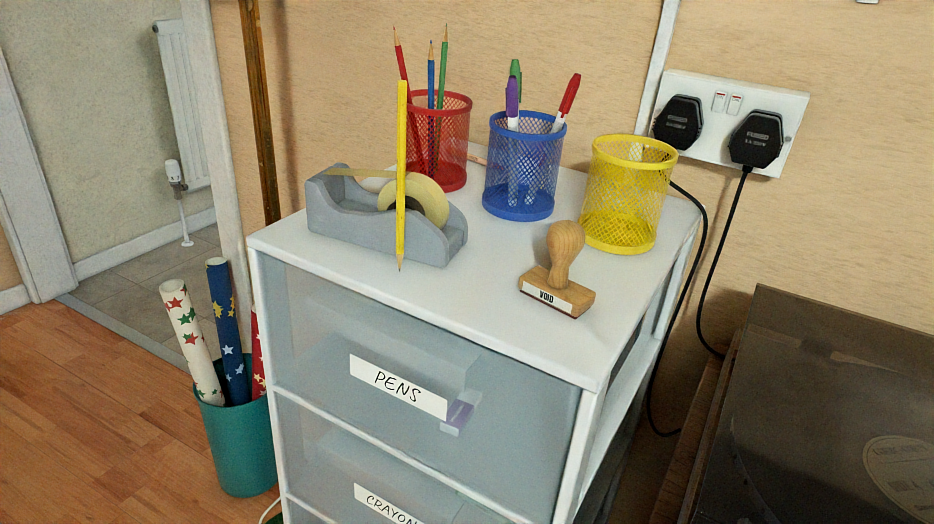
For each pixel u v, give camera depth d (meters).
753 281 0.748
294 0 0.925
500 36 0.780
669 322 0.806
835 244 0.683
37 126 1.803
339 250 0.563
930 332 0.674
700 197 0.737
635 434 0.945
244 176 1.165
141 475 1.414
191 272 2.149
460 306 0.500
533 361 0.454
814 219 0.683
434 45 0.834
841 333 0.722
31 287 1.897
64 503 1.341
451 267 0.552
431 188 0.540
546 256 0.583
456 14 0.798
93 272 2.083
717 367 0.741
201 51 1.052
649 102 0.708
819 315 0.725
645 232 0.637
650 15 0.680
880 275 0.674
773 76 0.645
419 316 0.497
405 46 0.859
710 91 0.650
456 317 0.486
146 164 2.140
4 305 1.871
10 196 1.758
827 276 0.702
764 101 0.628
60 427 1.518
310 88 0.984
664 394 0.885
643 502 0.997
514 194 0.627
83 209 1.999
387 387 0.561
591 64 0.736
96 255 2.074
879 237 0.659
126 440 1.497
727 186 0.715
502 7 0.762
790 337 0.754
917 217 0.634
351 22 0.888
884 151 0.624
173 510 1.342
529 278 0.514
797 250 0.706
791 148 0.665
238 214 1.215
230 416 1.231
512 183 0.622
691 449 0.623
